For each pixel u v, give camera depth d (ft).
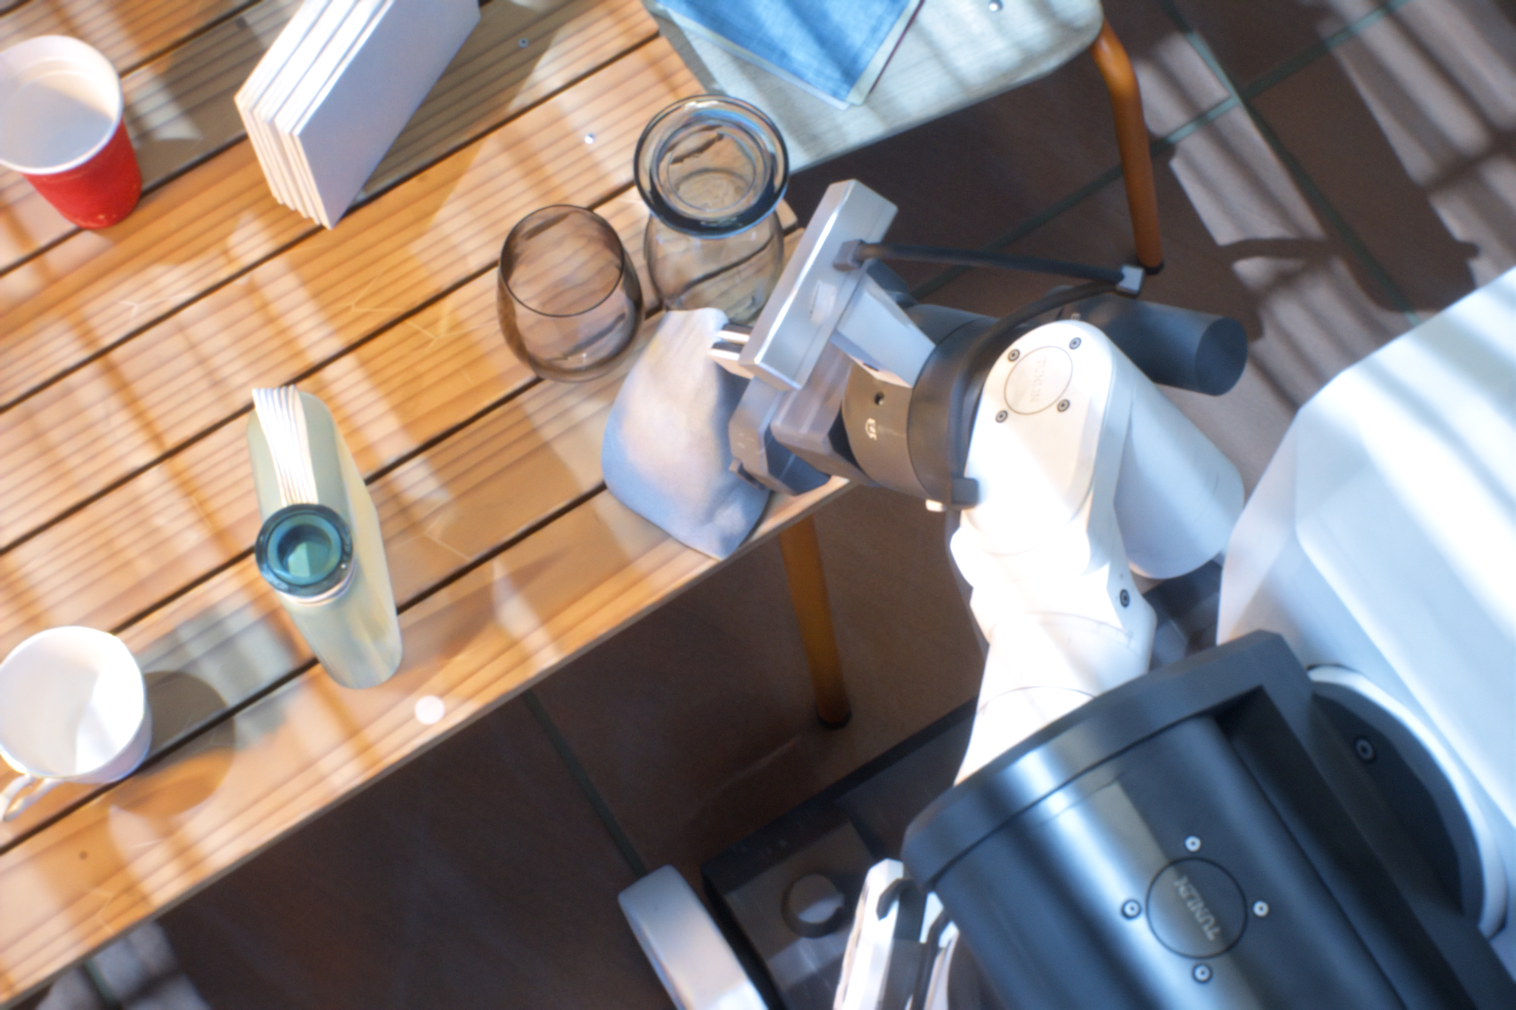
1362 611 2.299
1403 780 2.276
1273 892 2.158
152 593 4.535
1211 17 7.574
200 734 4.504
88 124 4.706
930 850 2.226
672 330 4.458
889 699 6.942
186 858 4.391
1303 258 7.338
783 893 6.080
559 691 6.950
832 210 3.546
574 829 6.832
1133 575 7.049
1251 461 7.151
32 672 4.313
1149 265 7.236
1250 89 7.514
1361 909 2.272
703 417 4.310
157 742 4.453
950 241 7.357
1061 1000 2.165
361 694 4.480
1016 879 2.176
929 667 6.969
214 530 4.571
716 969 6.065
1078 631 3.367
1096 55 5.939
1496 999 2.233
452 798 6.855
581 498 4.611
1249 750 2.321
